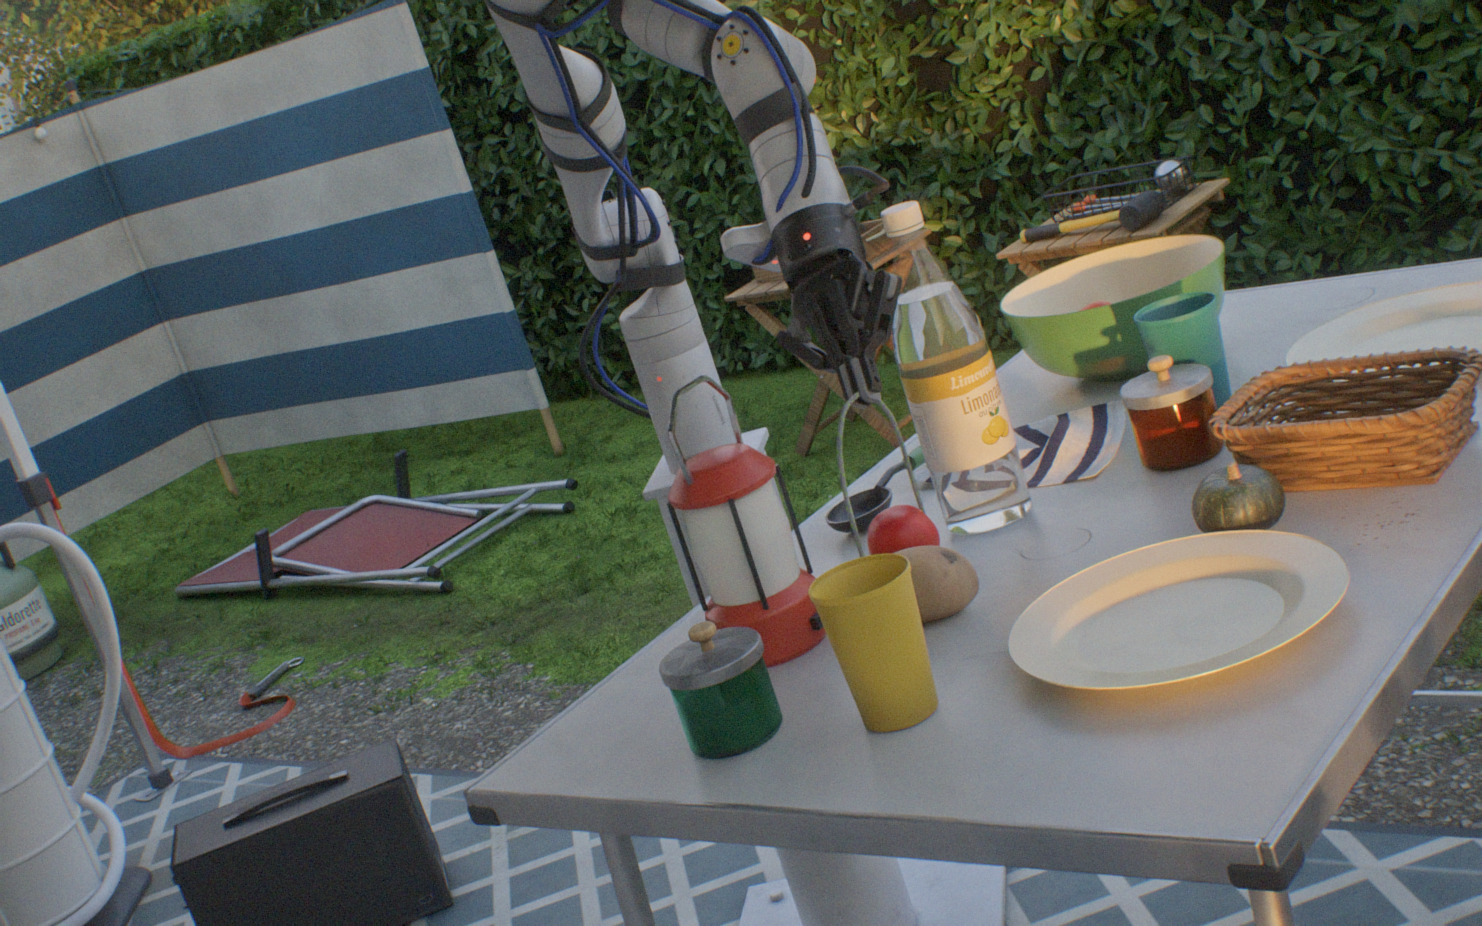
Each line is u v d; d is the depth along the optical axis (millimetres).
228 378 6120
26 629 5025
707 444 2328
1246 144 4435
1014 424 2025
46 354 5835
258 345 5990
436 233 5407
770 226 1718
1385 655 1304
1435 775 2507
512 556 4679
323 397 5926
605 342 5925
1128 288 2170
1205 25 4398
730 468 1590
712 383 1621
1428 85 4172
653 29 1820
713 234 5457
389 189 5437
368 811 2981
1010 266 4928
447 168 5289
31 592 5059
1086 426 1935
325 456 6446
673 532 2365
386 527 5104
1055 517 1737
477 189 5940
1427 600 1359
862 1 4905
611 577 4319
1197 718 1305
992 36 4702
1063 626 1481
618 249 2248
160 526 6184
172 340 6169
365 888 3004
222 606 5118
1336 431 1550
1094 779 1272
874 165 5038
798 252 1683
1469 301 1887
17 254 5790
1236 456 1632
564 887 2982
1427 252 4303
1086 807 1241
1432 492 1528
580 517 4835
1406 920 2235
